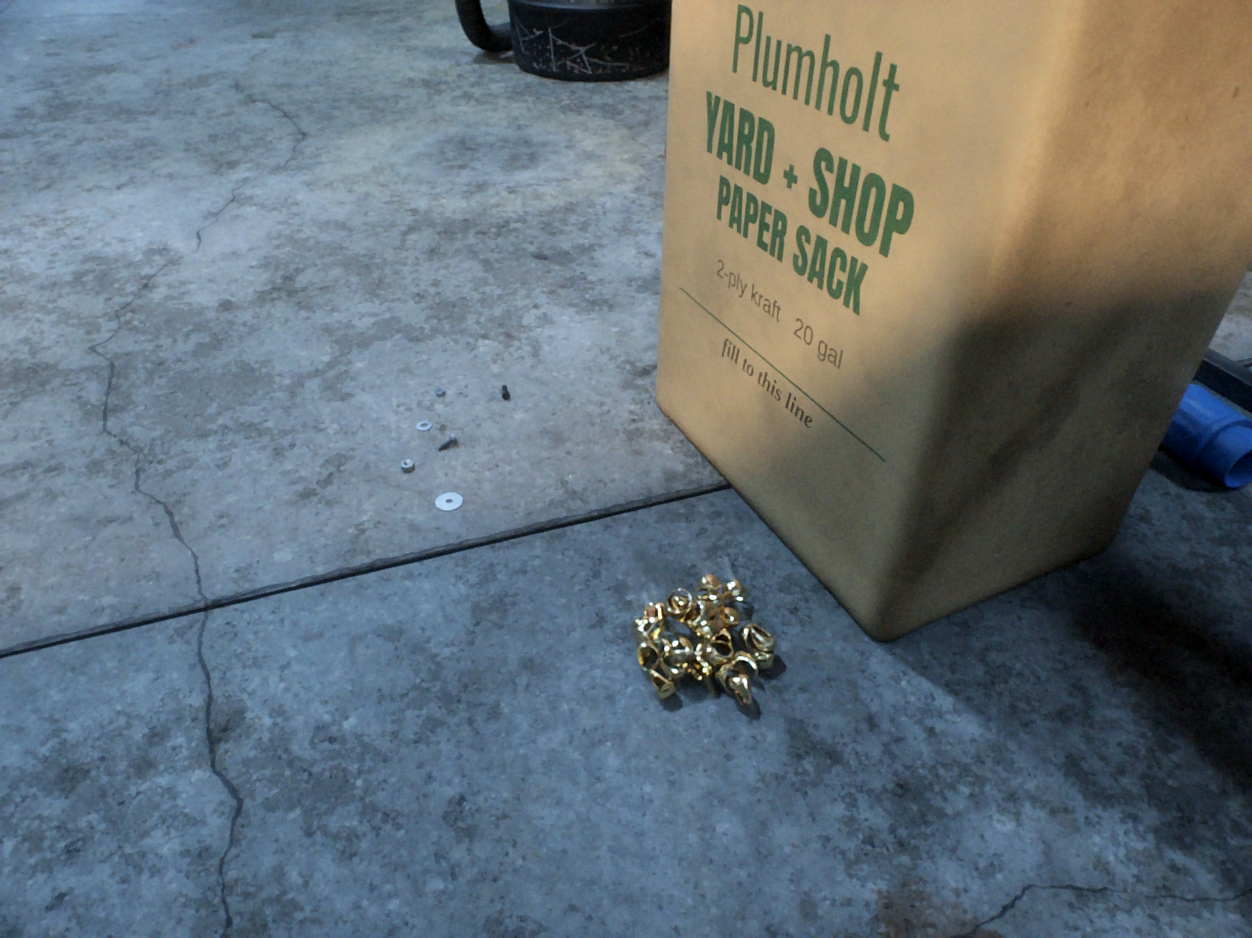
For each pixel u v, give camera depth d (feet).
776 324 2.451
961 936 1.814
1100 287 1.910
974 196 1.695
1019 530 2.392
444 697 2.288
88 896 1.881
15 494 2.935
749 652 2.406
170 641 2.435
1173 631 2.462
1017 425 2.084
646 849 1.962
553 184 5.160
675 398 3.172
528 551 2.719
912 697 2.286
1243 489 2.952
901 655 2.396
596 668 2.363
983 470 2.136
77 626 2.478
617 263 4.320
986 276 1.734
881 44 1.815
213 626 2.478
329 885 1.898
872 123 1.900
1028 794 2.067
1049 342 1.946
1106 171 1.701
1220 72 1.679
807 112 2.085
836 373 2.261
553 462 3.071
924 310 1.910
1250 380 3.301
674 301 2.971
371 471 3.032
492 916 1.846
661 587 2.599
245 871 1.922
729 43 2.292
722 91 2.380
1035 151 1.579
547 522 2.825
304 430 3.222
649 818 2.021
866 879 1.908
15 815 2.028
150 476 3.011
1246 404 3.309
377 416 3.292
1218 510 2.867
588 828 2.002
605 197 4.999
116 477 3.006
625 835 1.989
